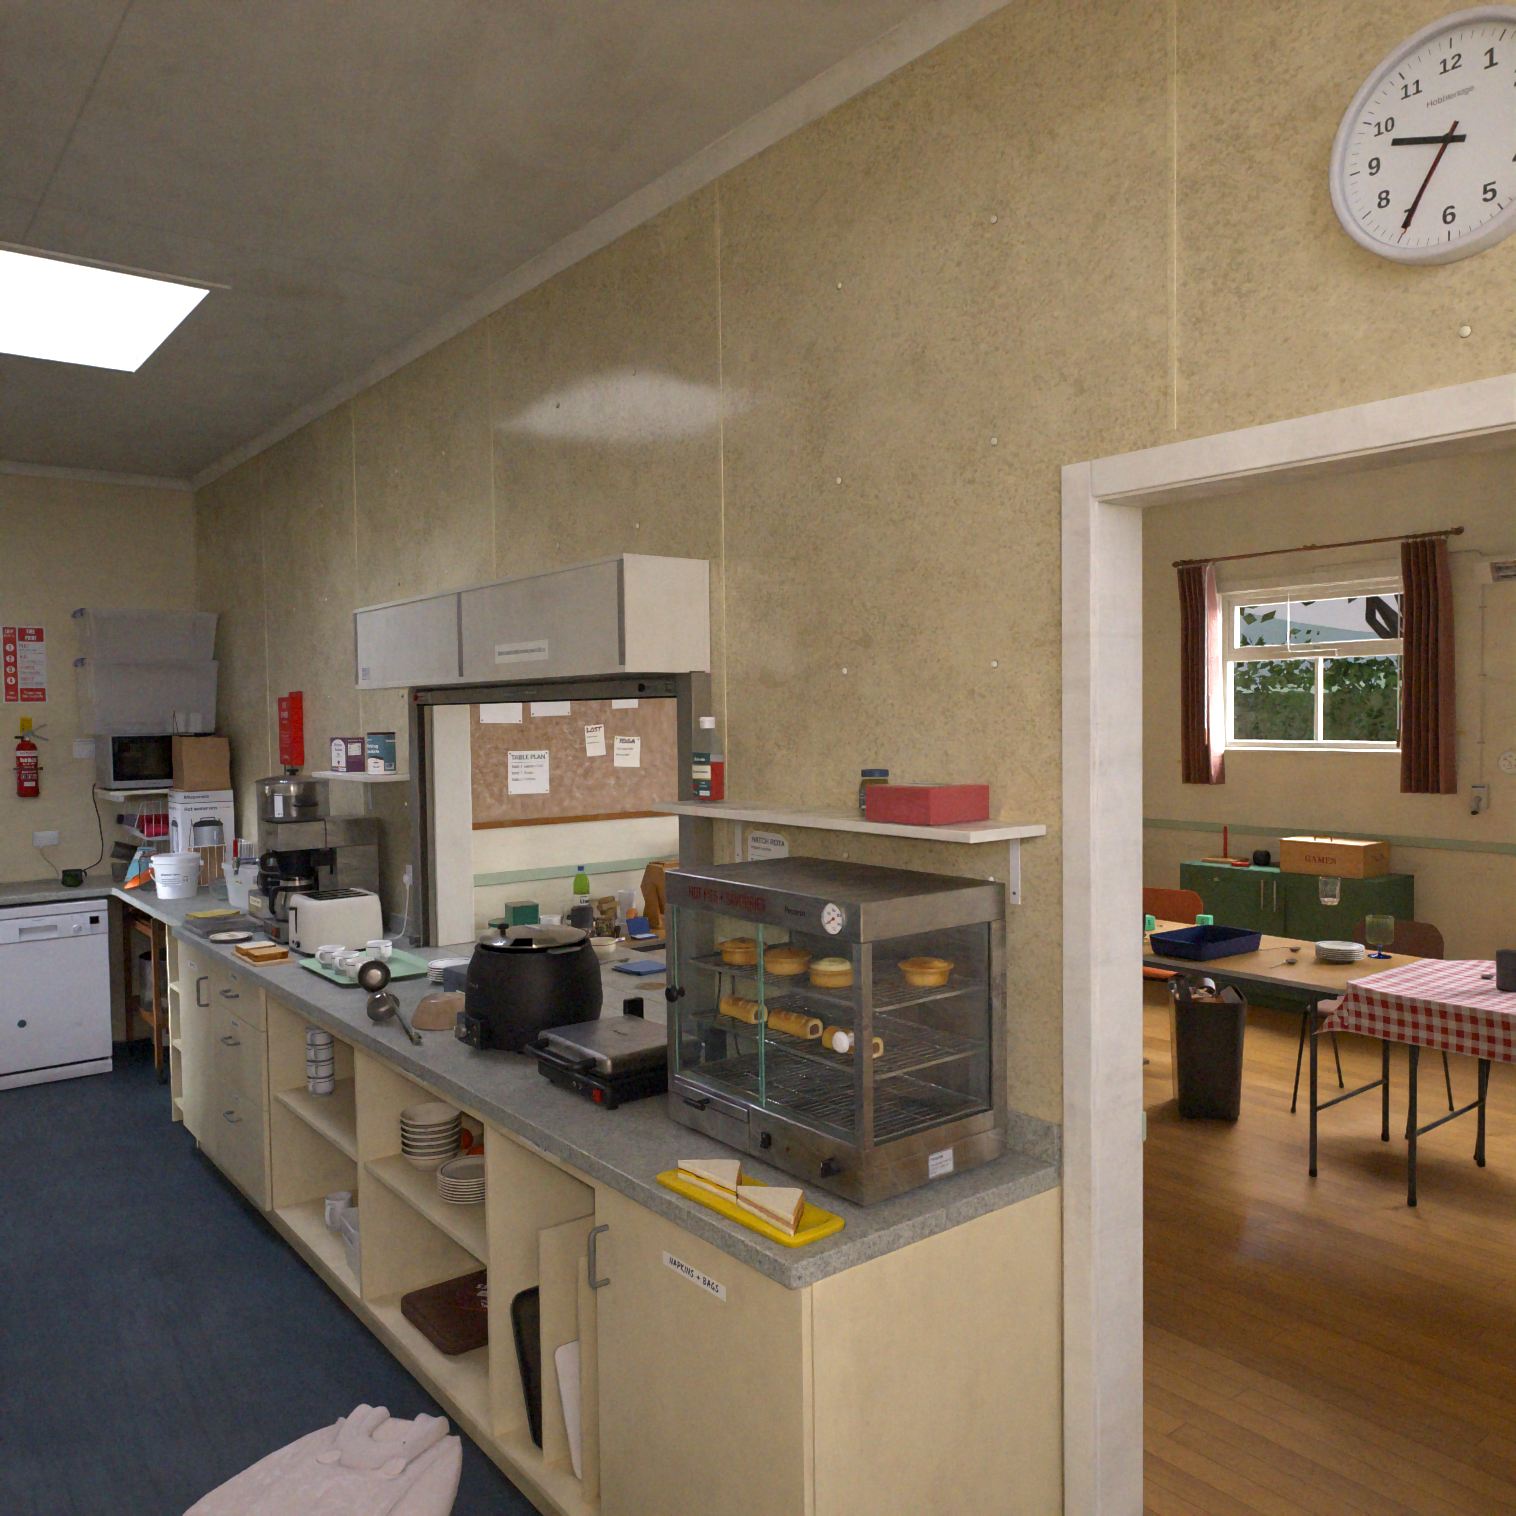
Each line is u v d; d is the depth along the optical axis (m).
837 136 2.510
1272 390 1.792
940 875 2.225
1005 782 2.217
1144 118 1.944
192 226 3.193
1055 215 2.087
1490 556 6.134
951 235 2.274
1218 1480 2.674
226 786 6.073
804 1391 1.785
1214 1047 4.969
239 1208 4.233
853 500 2.510
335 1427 2.894
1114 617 2.071
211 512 6.383
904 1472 1.916
